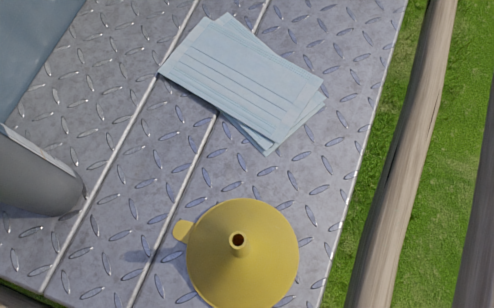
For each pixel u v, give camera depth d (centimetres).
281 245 33.0
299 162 39.1
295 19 45.6
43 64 43.7
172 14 46.0
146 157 39.5
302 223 36.9
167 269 35.5
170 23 45.6
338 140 39.9
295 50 44.0
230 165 39.1
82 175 38.8
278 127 39.1
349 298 75.9
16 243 36.4
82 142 40.1
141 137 40.3
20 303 71.7
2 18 36.7
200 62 42.2
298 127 40.2
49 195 32.5
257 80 41.0
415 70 94.2
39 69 43.7
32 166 29.1
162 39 44.7
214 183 38.4
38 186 30.6
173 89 42.3
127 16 46.0
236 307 32.8
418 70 92.5
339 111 41.1
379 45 44.1
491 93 46.3
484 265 37.4
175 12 46.1
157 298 34.6
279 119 39.4
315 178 38.5
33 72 43.0
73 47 44.5
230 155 39.4
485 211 39.9
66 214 37.4
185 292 34.7
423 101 87.1
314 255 35.8
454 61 133.2
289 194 37.9
